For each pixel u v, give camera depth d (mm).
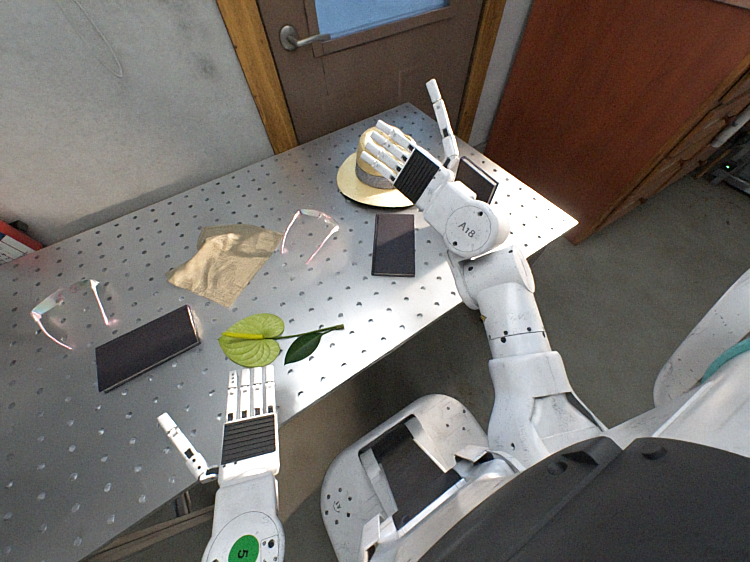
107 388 585
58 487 505
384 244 746
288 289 703
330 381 585
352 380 1286
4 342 653
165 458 523
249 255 760
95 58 713
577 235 1590
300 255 760
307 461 1130
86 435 547
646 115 1103
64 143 796
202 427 548
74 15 650
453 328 1399
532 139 1552
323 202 857
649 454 78
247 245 778
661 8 945
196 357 621
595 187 1389
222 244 765
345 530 731
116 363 602
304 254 757
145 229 822
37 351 642
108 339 649
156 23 725
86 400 581
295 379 590
